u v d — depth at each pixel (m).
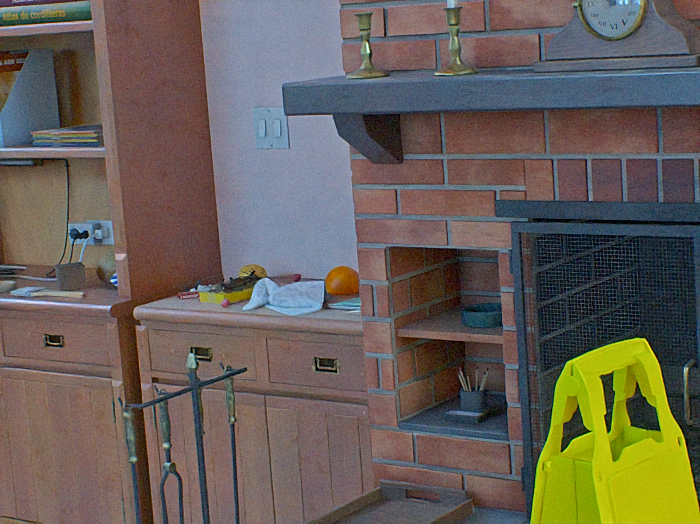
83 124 4.895
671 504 2.567
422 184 3.521
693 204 3.156
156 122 4.437
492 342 3.515
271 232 4.558
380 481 3.672
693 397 3.797
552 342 3.364
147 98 4.405
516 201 3.383
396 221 3.576
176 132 4.505
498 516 3.516
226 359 4.132
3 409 4.656
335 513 3.538
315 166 4.429
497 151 3.397
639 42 3.016
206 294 4.234
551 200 3.344
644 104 2.975
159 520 4.357
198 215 4.593
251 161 4.555
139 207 4.393
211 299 4.222
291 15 4.389
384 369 3.661
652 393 2.580
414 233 3.554
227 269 4.675
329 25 4.322
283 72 4.437
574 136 3.286
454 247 3.506
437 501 3.648
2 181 5.141
